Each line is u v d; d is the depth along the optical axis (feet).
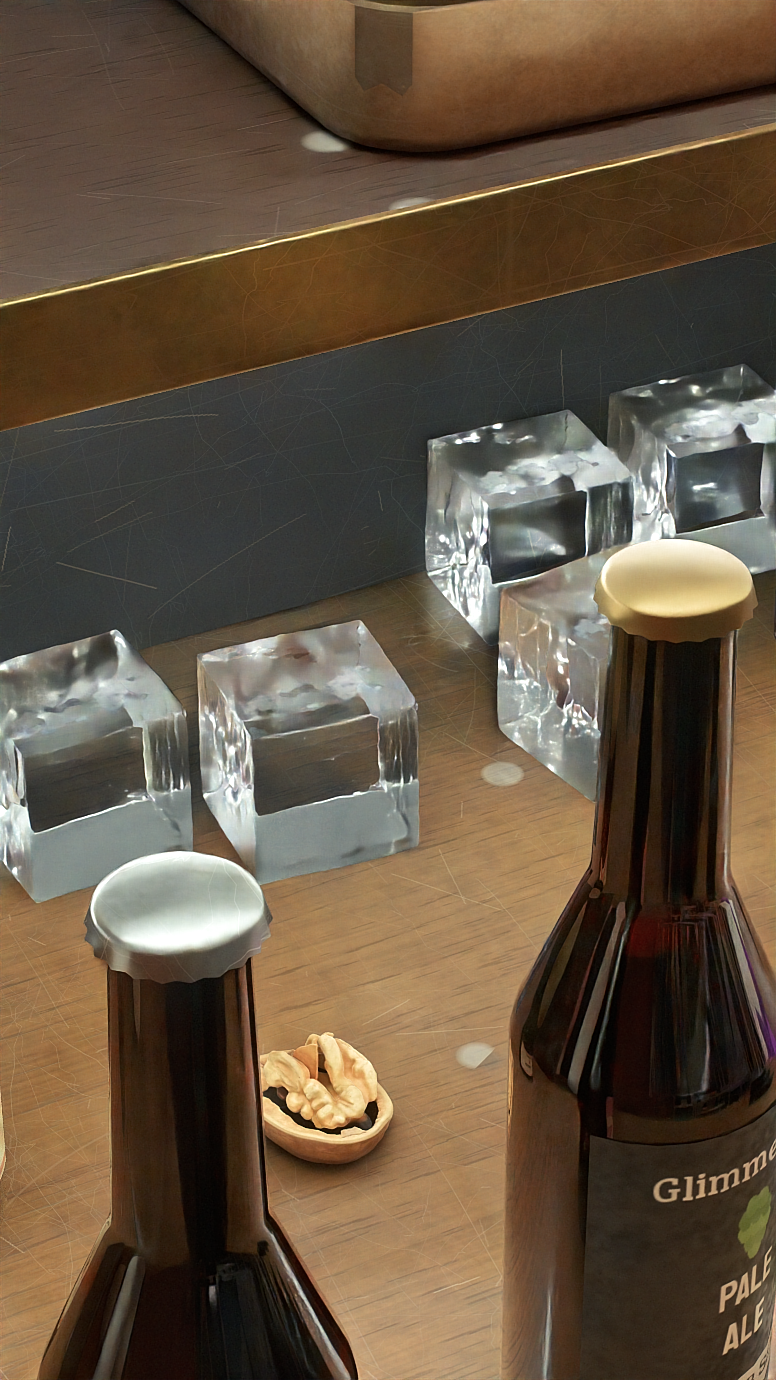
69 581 3.415
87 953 3.082
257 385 3.404
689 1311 2.398
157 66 2.535
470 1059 2.958
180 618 3.505
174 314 2.248
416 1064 2.952
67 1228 2.779
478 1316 2.694
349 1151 2.794
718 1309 2.409
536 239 2.359
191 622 3.515
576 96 2.414
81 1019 3.003
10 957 3.077
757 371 3.711
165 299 2.239
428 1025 2.996
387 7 2.329
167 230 2.304
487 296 2.364
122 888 1.893
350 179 2.371
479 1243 2.764
